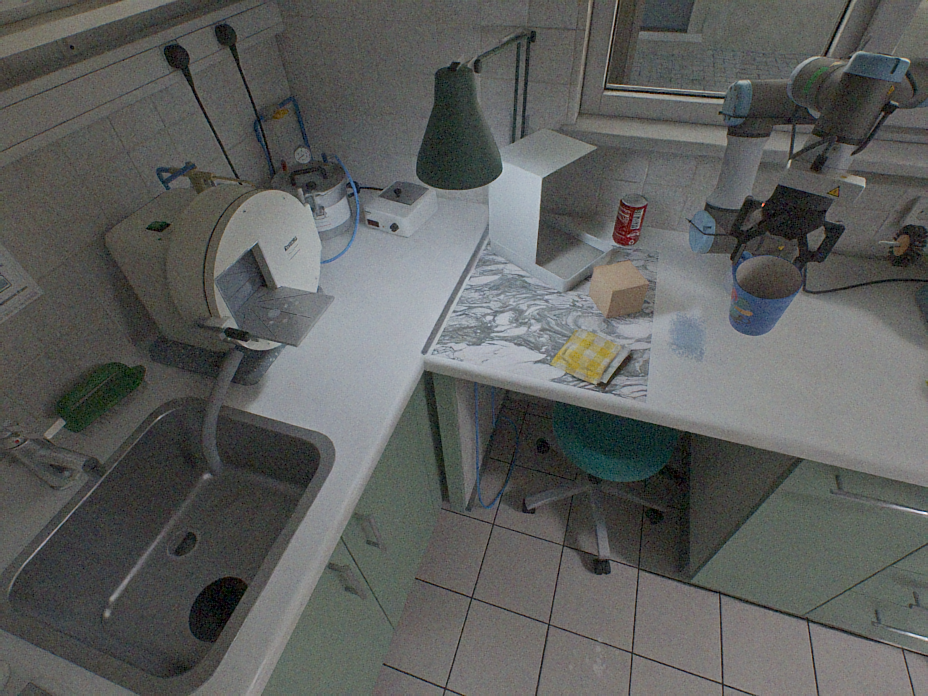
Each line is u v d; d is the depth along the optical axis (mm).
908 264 908
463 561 1577
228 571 901
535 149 1062
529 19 1041
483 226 1323
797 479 936
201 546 936
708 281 1131
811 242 1188
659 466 1270
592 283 1078
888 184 1049
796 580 1207
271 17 1154
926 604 1101
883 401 881
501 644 1411
